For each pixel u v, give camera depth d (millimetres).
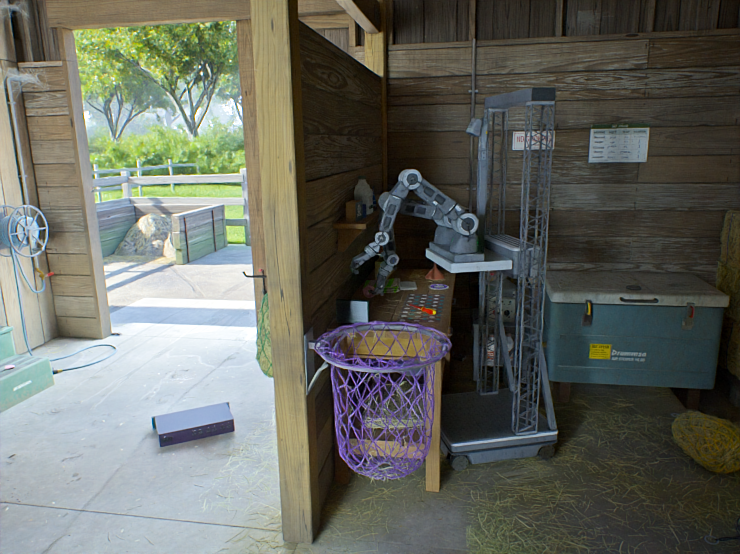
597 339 3695
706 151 4077
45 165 5006
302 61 2289
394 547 2509
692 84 3995
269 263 2261
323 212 2667
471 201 4415
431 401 2308
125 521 2717
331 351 2355
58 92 4827
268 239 2238
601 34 4124
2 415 3827
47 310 5239
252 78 4676
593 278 3961
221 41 22715
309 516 2501
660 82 4027
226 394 4088
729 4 3945
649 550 2462
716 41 3911
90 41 23085
